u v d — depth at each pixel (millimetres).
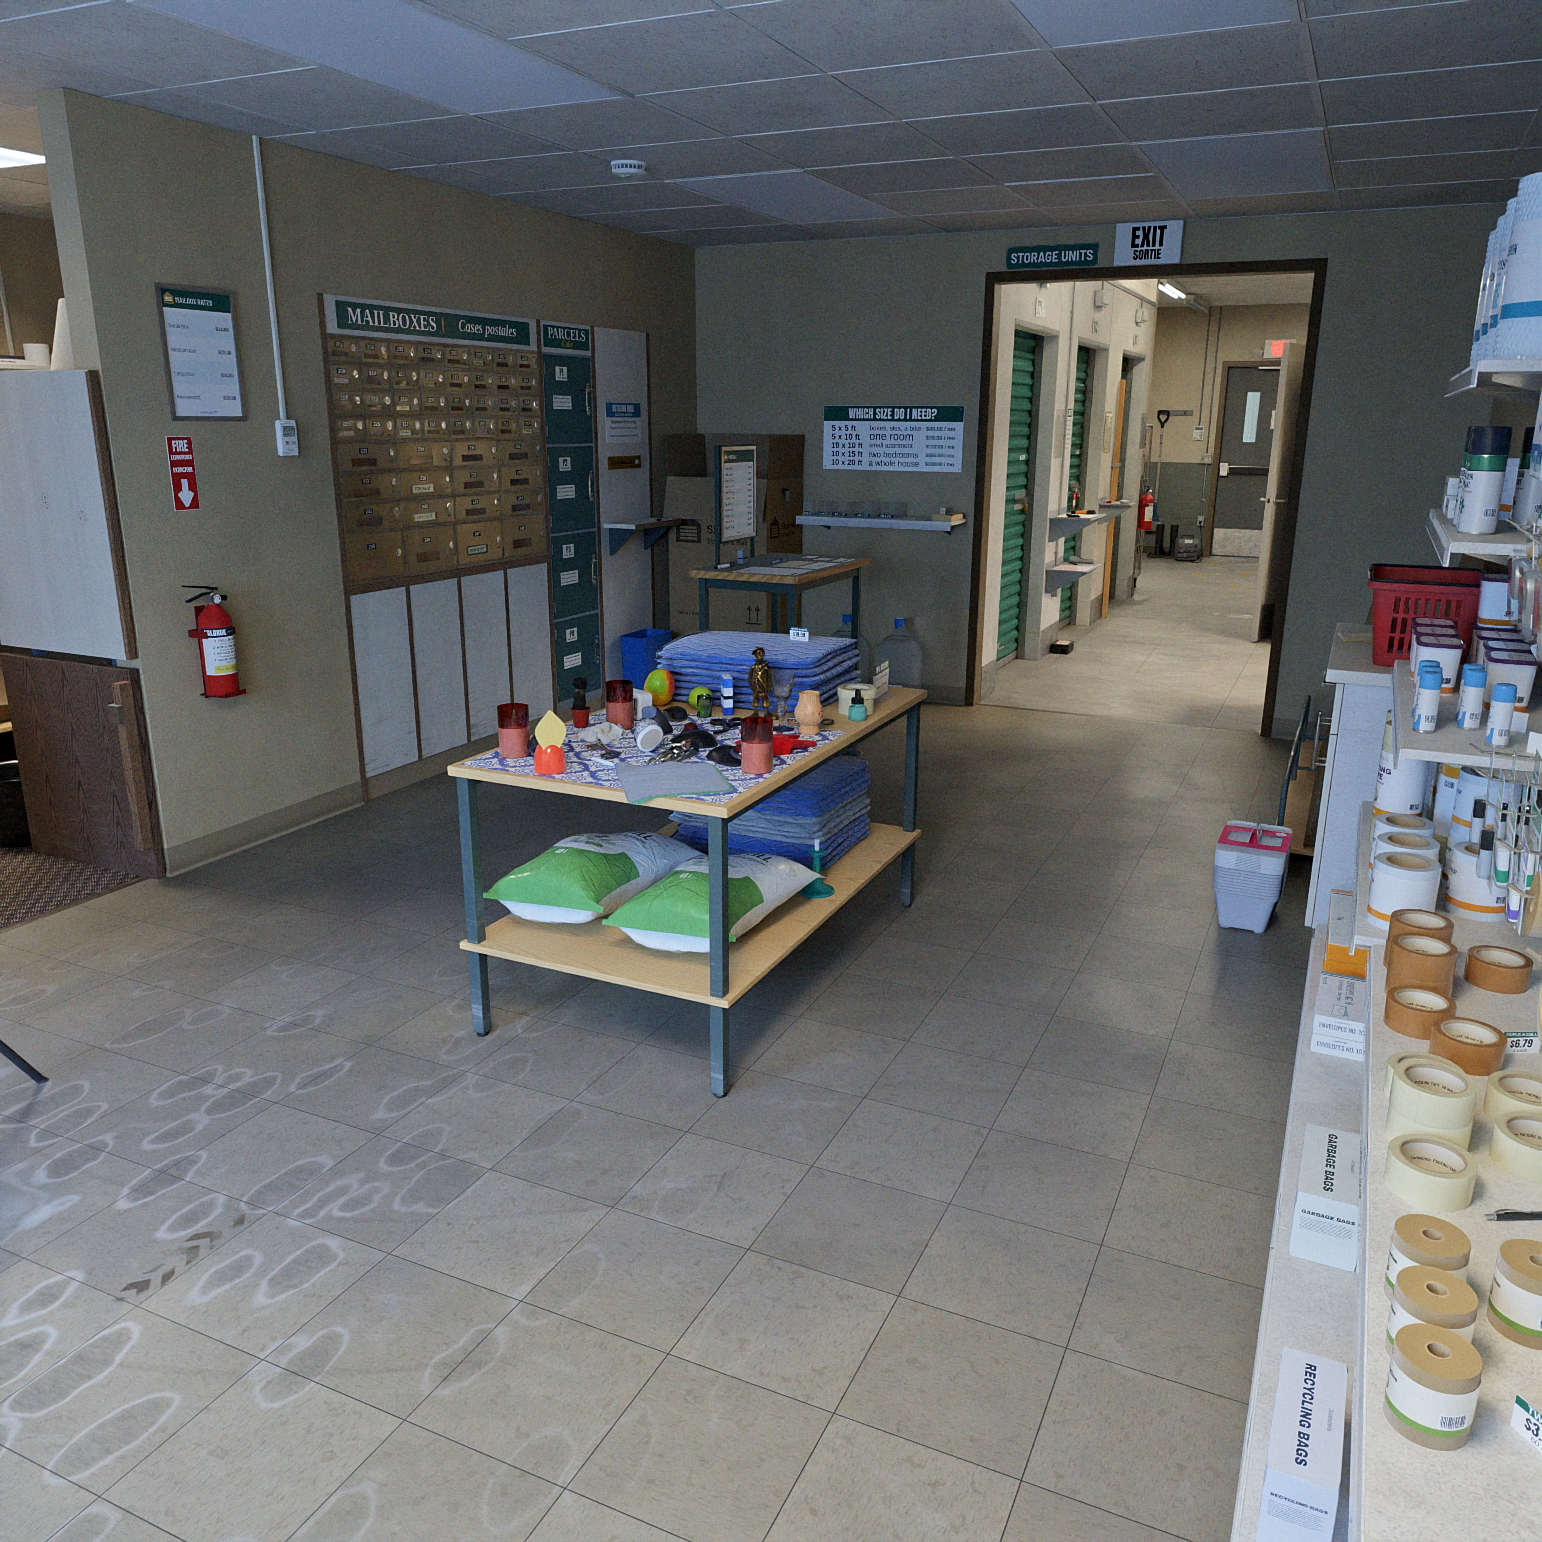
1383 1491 1162
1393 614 3306
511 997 3395
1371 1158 1687
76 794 4303
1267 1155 2691
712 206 5546
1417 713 2419
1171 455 14370
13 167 4765
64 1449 1905
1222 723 6532
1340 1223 2008
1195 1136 2761
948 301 6402
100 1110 2830
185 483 4130
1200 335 13930
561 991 3433
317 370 4583
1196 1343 2141
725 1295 2250
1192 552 14099
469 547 5489
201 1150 2680
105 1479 1852
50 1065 3024
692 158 4534
